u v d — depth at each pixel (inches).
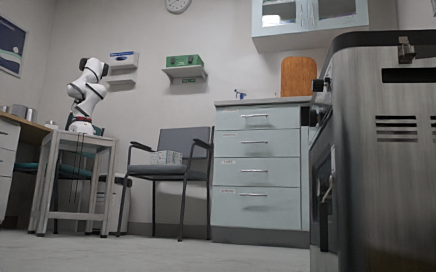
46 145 94.90
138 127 124.25
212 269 38.25
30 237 77.16
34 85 137.34
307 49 113.42
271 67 115.46
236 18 123.47
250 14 122.28
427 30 25.52
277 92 112.86
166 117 122.05
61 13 147.57
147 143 121.74
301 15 102.90
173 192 114.81
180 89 123.09
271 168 88.37
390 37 25.76
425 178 23.12
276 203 86.01
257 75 116.18
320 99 32.97
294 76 102.94
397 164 23.56
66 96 136.51
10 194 125.69
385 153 23.83
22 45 132.19
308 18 103.92
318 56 111.83
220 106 96.60
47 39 144.41
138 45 132.60
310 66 103.50
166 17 132.01
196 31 126.85
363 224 22.97
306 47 112.26
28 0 135.79
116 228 105.59
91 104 96.94
